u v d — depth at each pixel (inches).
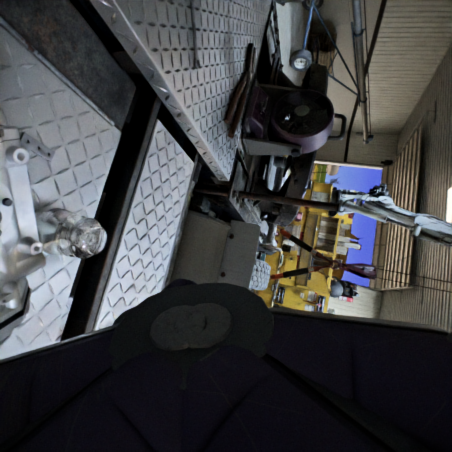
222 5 31.64
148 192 27.81
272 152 47.72
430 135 470.08
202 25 27.97
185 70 26.22
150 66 22.10
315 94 46.46
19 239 12.43
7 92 15.53
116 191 25.21
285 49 285.67
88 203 22.60
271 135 95.66
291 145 45.04
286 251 190.85
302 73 452.02
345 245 220.21
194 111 29.35
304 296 196.27
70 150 20.18
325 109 44.43
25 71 16.27
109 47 22.99
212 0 29.13
